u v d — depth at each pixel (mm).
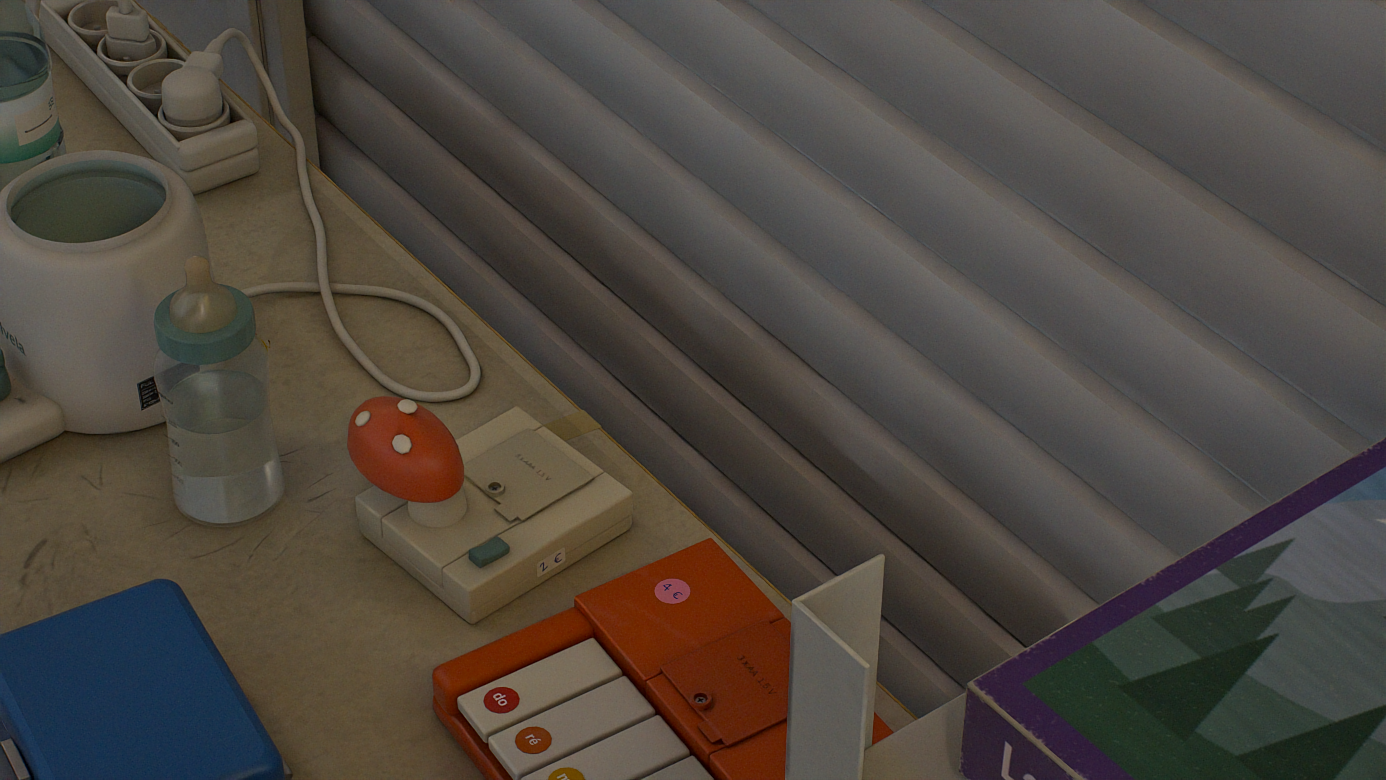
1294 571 825
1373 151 1191
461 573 1395
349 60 2058
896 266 1527
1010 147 1395
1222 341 1332
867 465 1640
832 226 1566
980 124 1409
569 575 1434
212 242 1662
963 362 1513
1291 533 839
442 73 1936
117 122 1763
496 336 1592
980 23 1382
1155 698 784
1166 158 1316
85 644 1306
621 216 1801
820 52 1531
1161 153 1309
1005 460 1513
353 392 1551
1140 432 1401
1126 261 1363
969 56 1396
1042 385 1453
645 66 1676
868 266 1551
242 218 1682
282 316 1605
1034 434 1490
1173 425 1385
